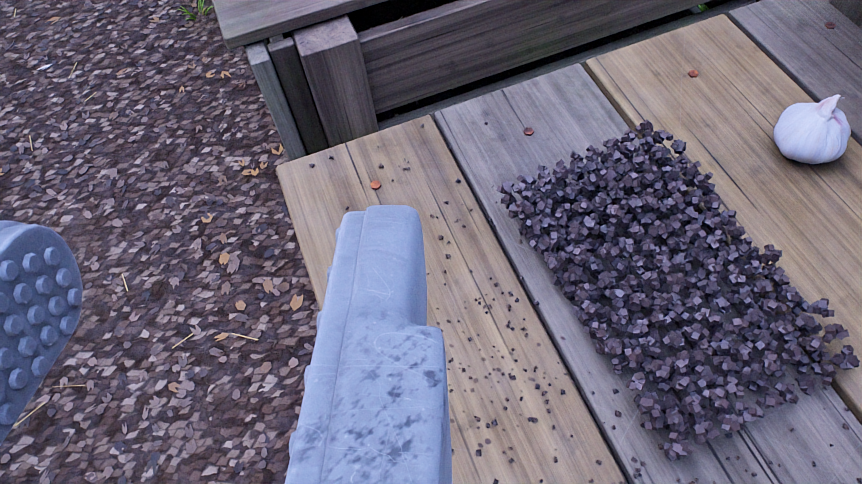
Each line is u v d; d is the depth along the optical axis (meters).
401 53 0.789
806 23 0.580
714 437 0.393
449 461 0.067
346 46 0.721
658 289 0.435
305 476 0.055
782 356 0.391
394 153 0.542
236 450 1.284
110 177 1.714
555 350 0.435
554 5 0.817
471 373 0.429
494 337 0.442
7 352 0.085
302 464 0.056
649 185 0.499
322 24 0.735
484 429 0.408
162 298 1.493
